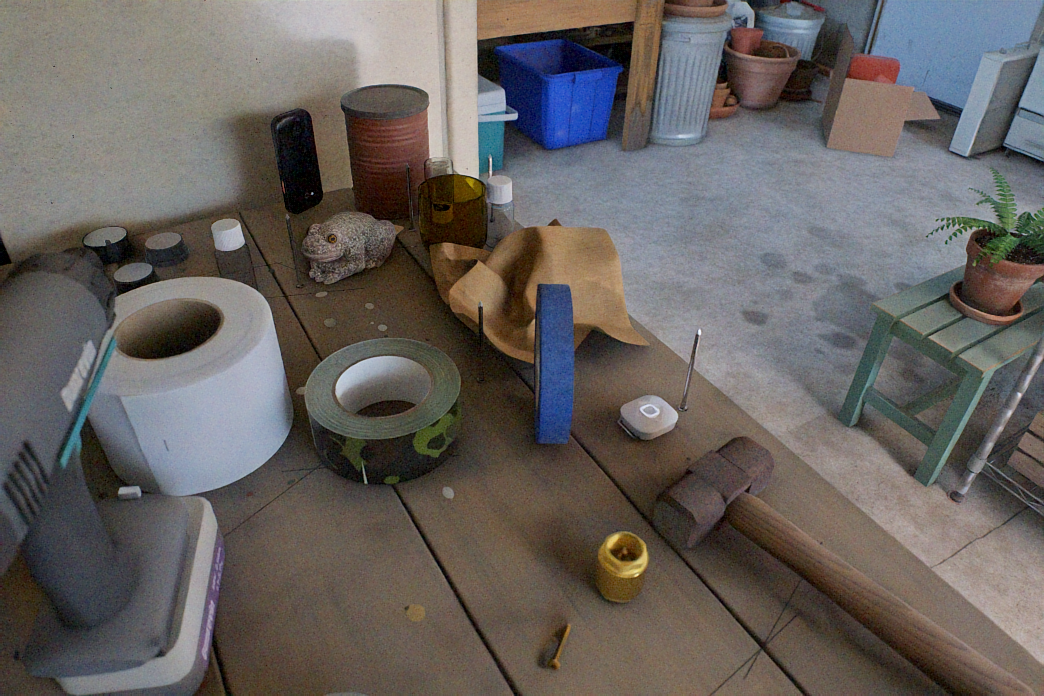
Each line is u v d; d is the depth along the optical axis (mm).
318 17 900
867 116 3416
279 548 510
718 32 3184
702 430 618
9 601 466
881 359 1801
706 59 3272
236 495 548
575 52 3621
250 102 914
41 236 868
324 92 957
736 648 456
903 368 2141
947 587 493
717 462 535
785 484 570
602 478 572
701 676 441
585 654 452
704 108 3449
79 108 815
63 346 317
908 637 432
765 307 2388
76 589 342
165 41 825
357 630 461
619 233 2775
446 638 458
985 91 3320
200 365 507
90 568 345
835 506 552
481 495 555
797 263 2627
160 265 810
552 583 493
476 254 800
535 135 3473
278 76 915
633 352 704
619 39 4011
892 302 1702
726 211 2952
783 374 2106
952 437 1653
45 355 304
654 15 3090
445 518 536
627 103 3313
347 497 550
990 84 3290
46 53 768
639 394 654
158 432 504
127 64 817
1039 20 3450
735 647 457
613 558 460
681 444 604
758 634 464
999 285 1583
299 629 460
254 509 538
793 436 1898
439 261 770
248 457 557
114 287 763
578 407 639
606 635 463
